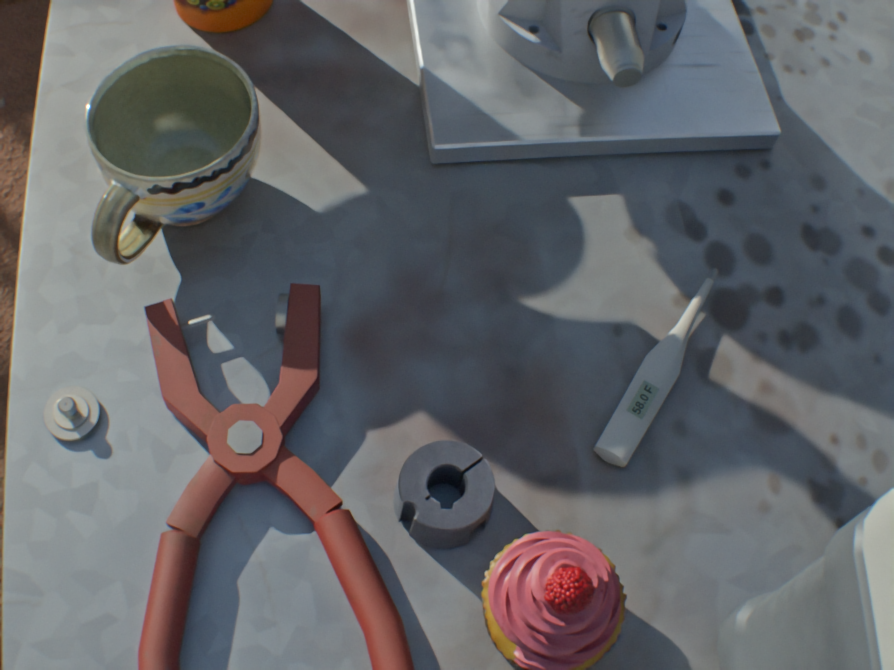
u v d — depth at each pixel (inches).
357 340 21.27
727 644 17.98
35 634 18.04
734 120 23.73
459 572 19.23
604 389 21.14
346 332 21.33
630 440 20.14
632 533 19.78
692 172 23.81
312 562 19.12
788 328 22.09
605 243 22.74
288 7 25.34
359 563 18.47
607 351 21.54
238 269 21.83
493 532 19.63
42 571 18.60
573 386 21.12
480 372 21.13
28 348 20.66
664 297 22.22
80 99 23.66
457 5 24.75
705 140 23.63
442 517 18.61
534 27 23.53
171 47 20.93
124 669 17.91
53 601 18.36
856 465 20.72
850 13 26.84
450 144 22.79
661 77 24.15
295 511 19.55
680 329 21.39
